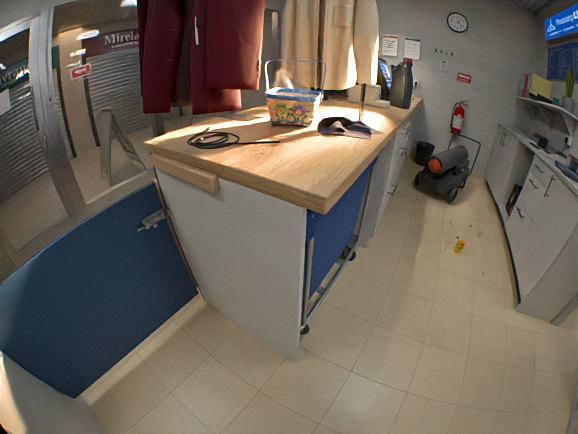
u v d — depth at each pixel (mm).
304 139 630
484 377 645
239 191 488
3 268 764
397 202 2063
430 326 994
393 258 1459
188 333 976
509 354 693
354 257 1407
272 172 445
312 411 682
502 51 1611
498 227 1691
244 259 625
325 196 372
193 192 613
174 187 676
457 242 1558
